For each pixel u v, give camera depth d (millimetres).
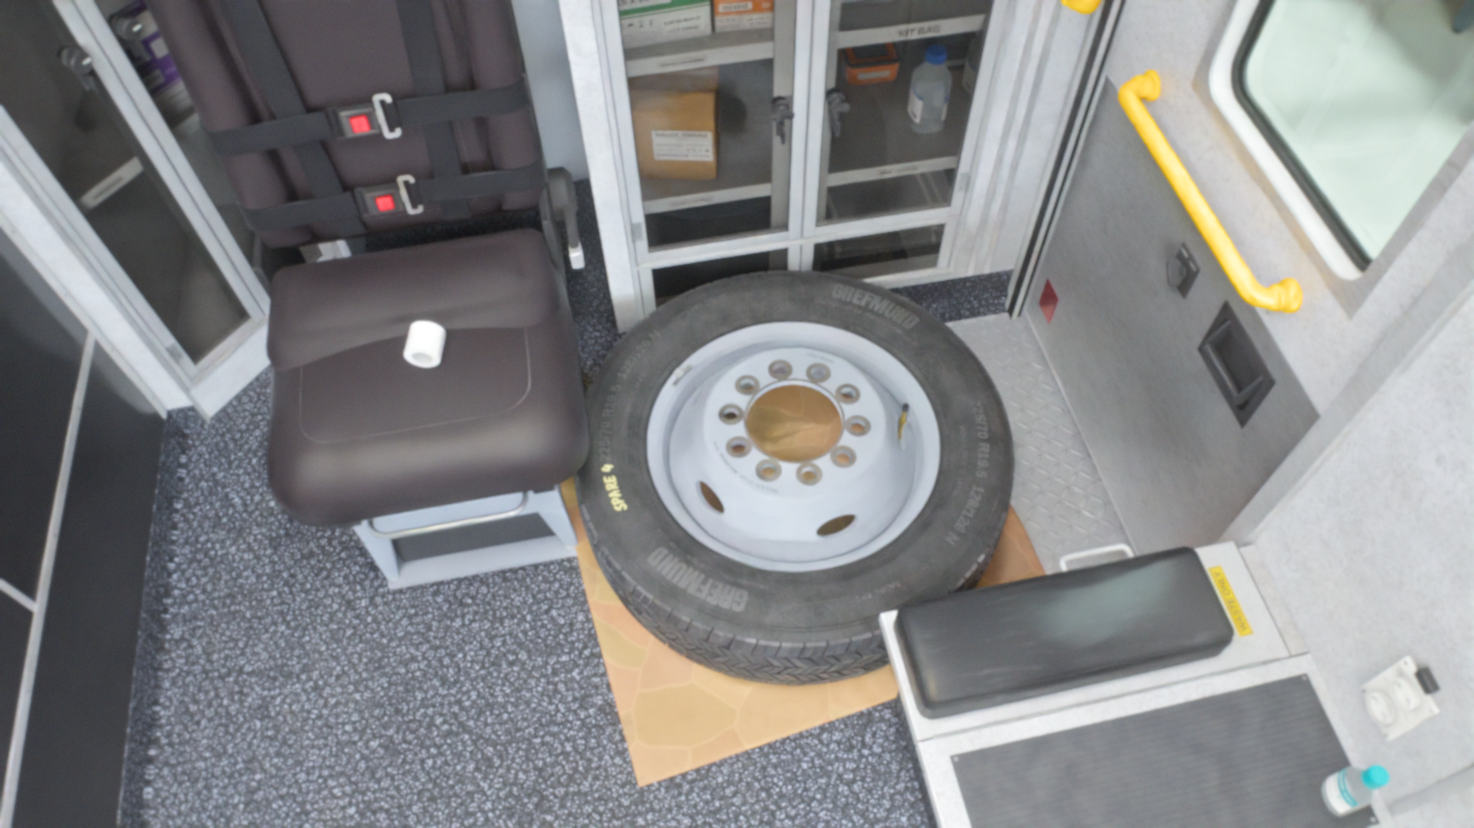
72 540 1628
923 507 1769
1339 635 1331
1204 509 1651
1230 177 1422
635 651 1843
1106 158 1763
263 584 1922
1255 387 1447
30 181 1565
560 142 2406
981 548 1712
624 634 1862
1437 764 1179
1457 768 1147
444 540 1892
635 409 1867
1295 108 2655
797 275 2036
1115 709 1362
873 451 1763
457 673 1824
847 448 1766
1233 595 1450
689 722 1771
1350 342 1240
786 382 1850
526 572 1934
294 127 1557
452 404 1583
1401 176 2512
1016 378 2173
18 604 1455
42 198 1595
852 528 1760
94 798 1553
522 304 1664
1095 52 1672
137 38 1585
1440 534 1121
